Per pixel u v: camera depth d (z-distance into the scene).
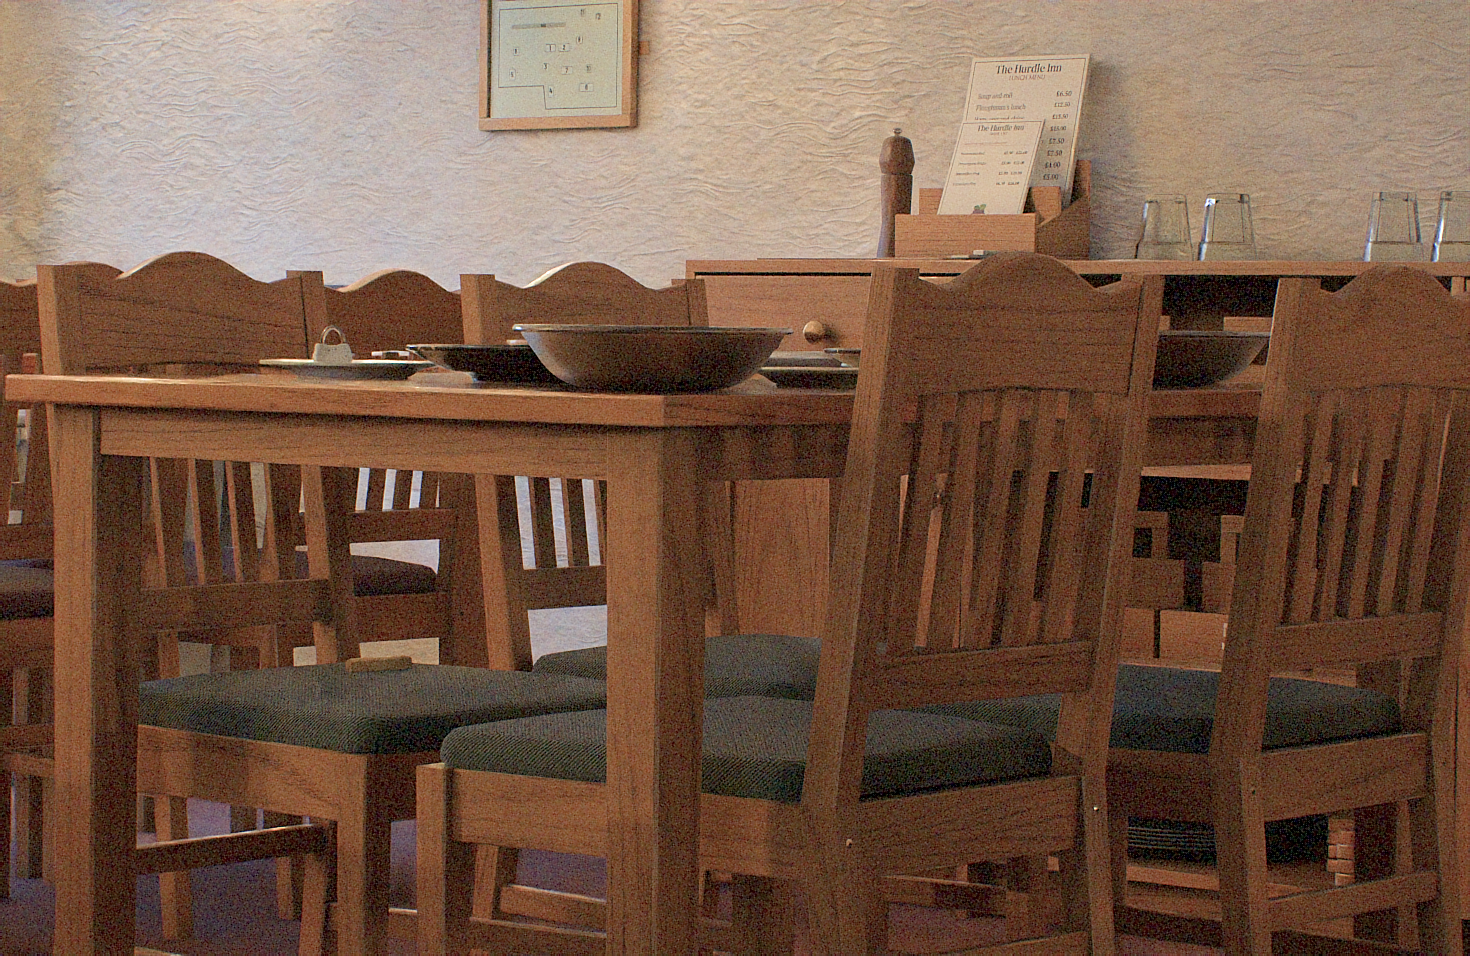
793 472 3.274
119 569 3.623
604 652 4.147
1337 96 5.521
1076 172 5.729
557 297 4.299
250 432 3.468
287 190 6.923
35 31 7.361
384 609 5.456
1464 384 3.773
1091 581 3.417
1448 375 3.748
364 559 5.557
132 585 3.636
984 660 3.306
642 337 3.205
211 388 3.446
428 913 3.428
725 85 6.253
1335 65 5.522
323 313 4.075
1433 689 3.826
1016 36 5.882
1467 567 3.827
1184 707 3.658
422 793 3.429
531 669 4.202
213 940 5.113
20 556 4.955
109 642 3.618
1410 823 3.846
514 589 4.197
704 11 6.282
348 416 3.387
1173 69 5.701
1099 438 3.409
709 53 6.275
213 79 7.044
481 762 3.401
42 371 4.936
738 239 6.245
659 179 6.348
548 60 6.489
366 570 5.492
